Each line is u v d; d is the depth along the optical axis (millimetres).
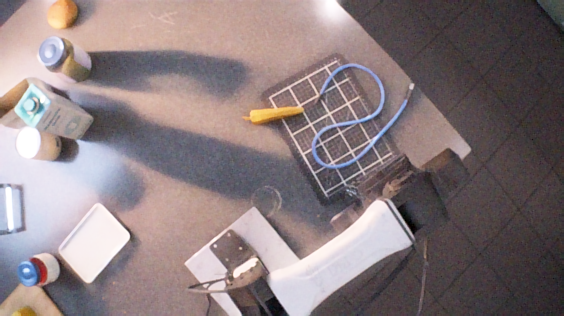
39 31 995
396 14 1952
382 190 703
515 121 1931
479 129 1924
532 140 1928
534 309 1871
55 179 971
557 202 1909
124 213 970
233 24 1003
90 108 984
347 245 510
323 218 978
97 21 999
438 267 1878
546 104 1941
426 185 525
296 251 972
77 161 975
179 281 962
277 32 1004
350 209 689
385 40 1942
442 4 1961
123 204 971
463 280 1876
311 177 981
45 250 959
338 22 1009
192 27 1001
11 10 1921
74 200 969
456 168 571
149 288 959
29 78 879
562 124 1936
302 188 981
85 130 973
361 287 1867
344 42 1006
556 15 1927
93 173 974
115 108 985
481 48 1951
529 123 1932
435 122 997
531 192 1909
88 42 995
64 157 975
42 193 968
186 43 998
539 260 1888
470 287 1874
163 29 1000
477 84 1938
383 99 992
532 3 1977
